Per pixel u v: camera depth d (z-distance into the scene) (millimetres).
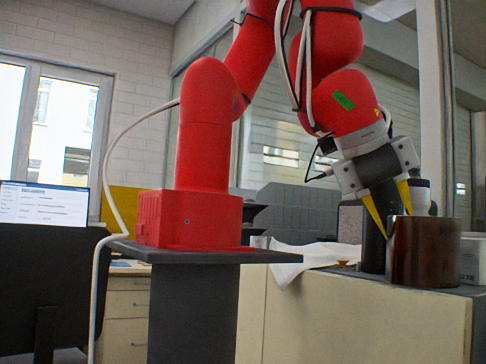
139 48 2834
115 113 2719
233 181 1895
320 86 532
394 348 516
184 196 481
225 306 503
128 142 2756
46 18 2499
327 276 653
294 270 723
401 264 526
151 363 497
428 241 506
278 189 1052
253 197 1304
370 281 581
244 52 672
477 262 544
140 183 2784
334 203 1153
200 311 484
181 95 555
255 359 809
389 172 502
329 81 516
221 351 494
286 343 728
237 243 532
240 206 541
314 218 1110
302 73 548
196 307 483
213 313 490
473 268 549
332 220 1144
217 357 489
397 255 533
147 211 520
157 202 488
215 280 494
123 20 2780
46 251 1152
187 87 544
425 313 482
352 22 519
